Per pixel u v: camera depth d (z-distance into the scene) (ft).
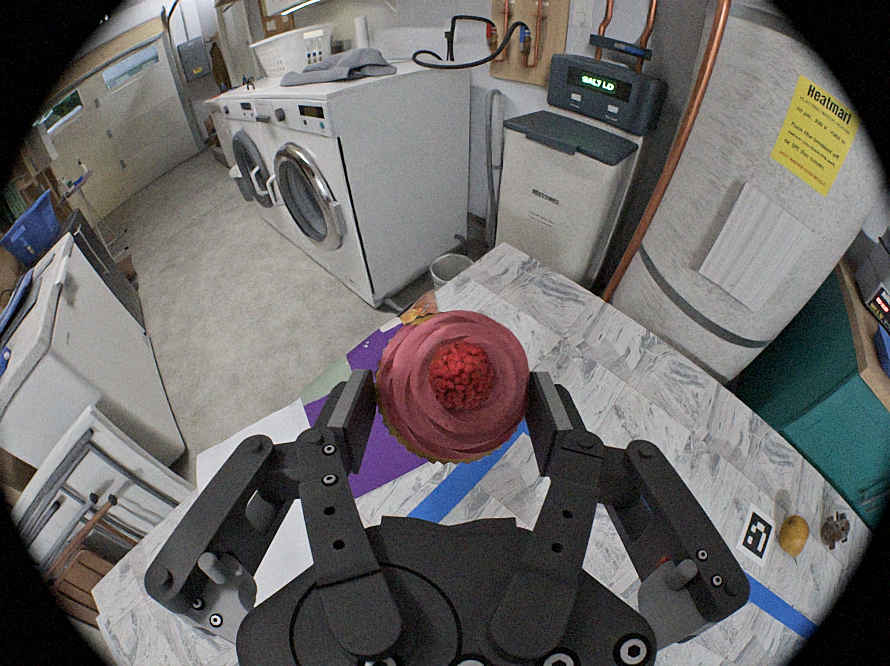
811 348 1.678
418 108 3.266
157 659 0.667
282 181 4.180
